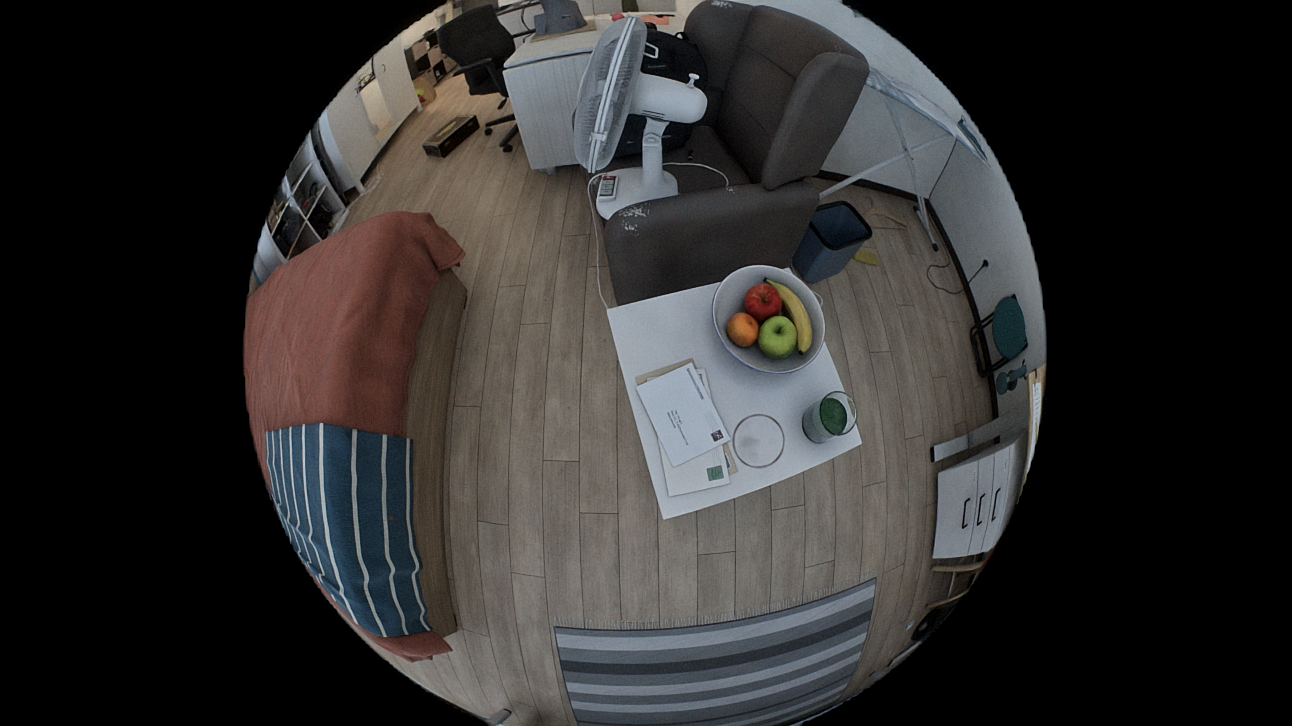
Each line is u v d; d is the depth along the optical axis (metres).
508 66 1.013
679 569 1.021
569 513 1.100
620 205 0.966
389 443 0.800
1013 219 0.679
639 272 0.994
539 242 1.506
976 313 1.291
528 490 1.128
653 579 1.010
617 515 1.096
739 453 0.633
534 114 1.268
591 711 0.746
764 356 0.676
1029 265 0.618
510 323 1.362
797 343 0.640
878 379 1.233
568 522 1.088
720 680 0.816
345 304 0.720
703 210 0.824
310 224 1.467
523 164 1.735
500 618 0.935
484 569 1.012
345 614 0.356
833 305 1.358
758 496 1.102
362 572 0.512
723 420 0.657
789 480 1.116
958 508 0.797
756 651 0.864
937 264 1.455
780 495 1.099
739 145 1.055
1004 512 0.435
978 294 1.258
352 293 0.735
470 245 1.526
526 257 1.478
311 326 0.692
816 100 0.552
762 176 0.796
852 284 1.396
